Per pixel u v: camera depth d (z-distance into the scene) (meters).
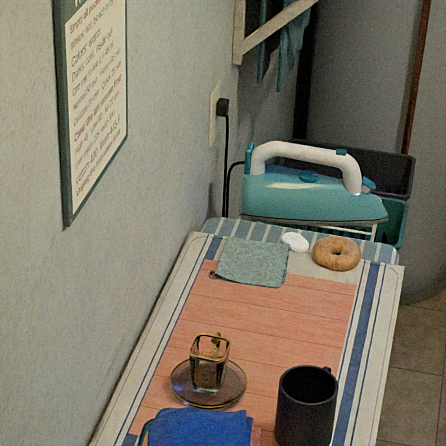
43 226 1.219
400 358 3.101
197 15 1.807
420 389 2.993
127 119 1.456
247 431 1.522
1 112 1.044
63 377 1.388
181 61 1.748
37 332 1.257
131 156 1.541
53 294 1.293
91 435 1.571
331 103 3.059
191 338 1.737
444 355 3.120
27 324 1.218
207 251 1.945
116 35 1.342
